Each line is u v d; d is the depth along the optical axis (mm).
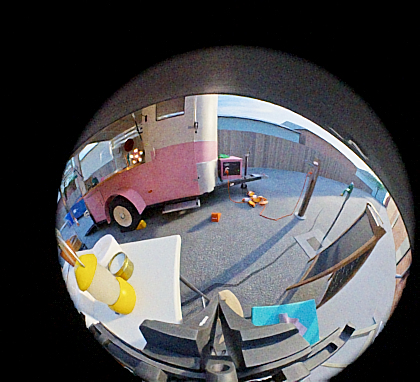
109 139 814
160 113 1146
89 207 737
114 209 956
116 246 213
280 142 4166
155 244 292
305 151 4686
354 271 294
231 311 67
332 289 502
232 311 67
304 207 1587
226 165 1804
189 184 1405
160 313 145
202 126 983
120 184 964
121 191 921
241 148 4065
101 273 81
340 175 6655
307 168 5505
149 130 716
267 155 4534
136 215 1192
